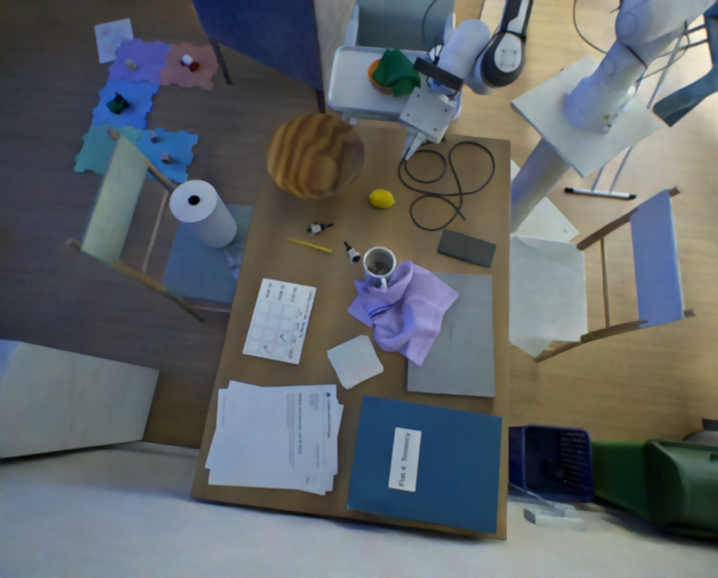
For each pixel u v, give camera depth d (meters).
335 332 1.010
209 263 1.375
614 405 1.667
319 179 1.132
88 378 1.275
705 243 1.878
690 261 1.852
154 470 1.196
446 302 1.005
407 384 0.949
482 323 0.991
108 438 1.413
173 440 1.635
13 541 0.586
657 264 1.028
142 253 1.876
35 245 1.890
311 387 0.966
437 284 1.017
